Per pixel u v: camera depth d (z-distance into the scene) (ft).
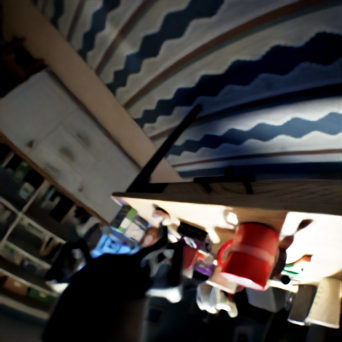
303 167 2.898
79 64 3.103
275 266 0.864
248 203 0.781
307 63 1.487
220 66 2.141
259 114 2.534
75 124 4.321
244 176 0.875
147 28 1.961
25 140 3.333
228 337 11.715
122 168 5.655
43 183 4.128
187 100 2.989
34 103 3.332
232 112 2.771
